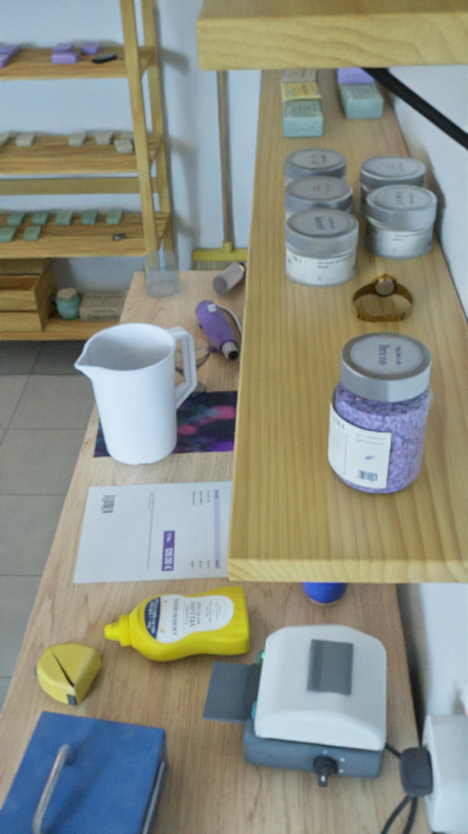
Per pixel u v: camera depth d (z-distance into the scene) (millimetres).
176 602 1109
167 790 955
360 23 355
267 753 945
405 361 562
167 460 1426
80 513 1328
